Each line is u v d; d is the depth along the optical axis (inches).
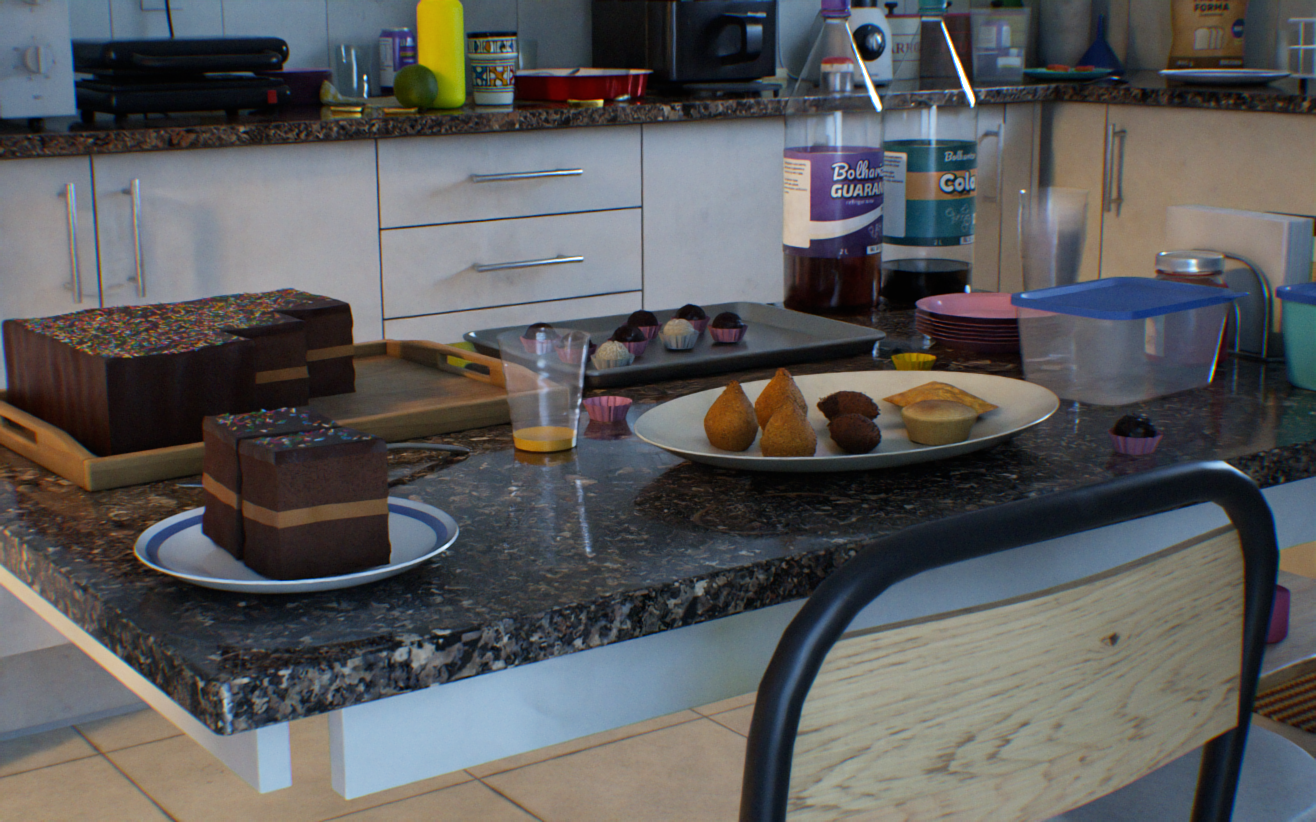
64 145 102.80
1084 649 37.67
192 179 108.90
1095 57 163.82
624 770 105.91
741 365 66.80
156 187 107.77
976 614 35.77
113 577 43.67
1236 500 39.86
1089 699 38.06
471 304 120.90
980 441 51.57
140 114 118.47
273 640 39.30
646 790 103.23
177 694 38.75
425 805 101.59
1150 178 141.06
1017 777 37.16
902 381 60.40
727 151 130.35
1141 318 59.00
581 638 41.72
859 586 33.53
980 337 69.23
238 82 115.43
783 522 47.67
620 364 65.41
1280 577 80.82
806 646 33.23
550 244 123.50
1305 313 61.84
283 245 112.83
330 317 61.05
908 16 153.97
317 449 41.98
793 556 44.91
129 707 115.09
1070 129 146.85
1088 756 38.36
